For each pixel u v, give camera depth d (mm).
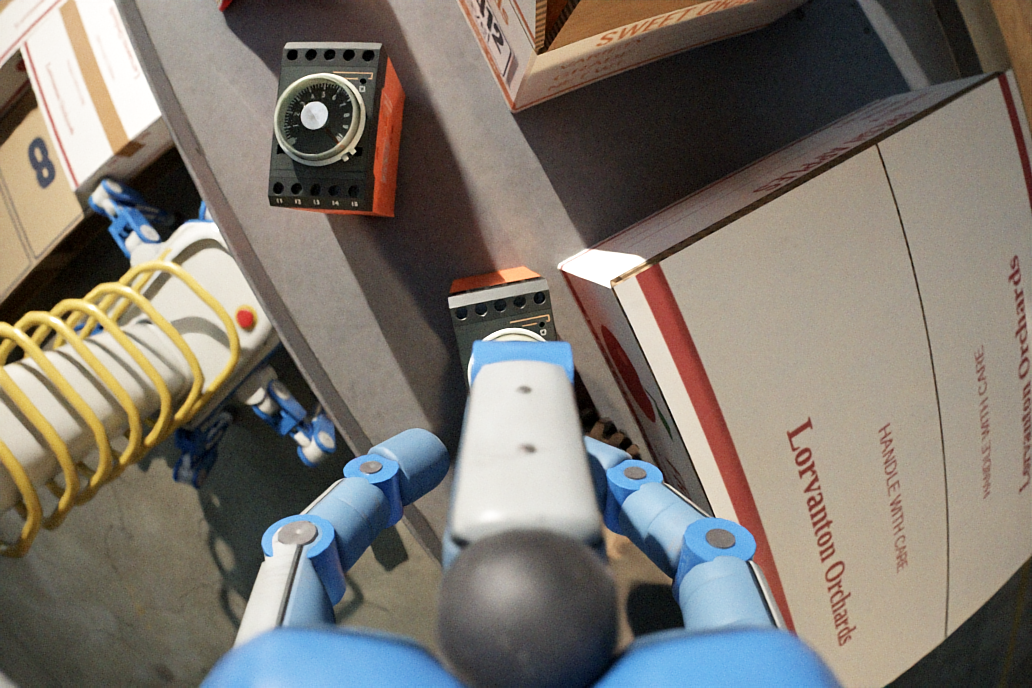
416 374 320
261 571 93
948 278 207
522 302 226
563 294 318
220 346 833
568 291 318
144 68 235
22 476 361
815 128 309
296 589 87
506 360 86
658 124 300
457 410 328
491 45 245
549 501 51
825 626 251
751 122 304
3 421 400
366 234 298
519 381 76
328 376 316
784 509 225
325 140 196
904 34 297
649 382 220
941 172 194
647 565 371
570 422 67
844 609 250
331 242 297
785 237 194
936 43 301
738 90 299
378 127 215
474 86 285
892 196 194
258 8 258
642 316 196
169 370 760
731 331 201
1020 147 197
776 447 216
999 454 241
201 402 796
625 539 333
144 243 807
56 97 695
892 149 189
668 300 195
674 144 304
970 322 215
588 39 191
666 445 261
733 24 251
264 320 818
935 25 297
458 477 59
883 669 275
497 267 310
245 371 848
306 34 266
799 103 304
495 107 289
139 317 777
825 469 222
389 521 133
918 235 200
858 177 191
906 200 195
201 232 773
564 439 62
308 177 200
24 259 864
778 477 220
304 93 191
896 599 256
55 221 858
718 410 208
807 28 292
